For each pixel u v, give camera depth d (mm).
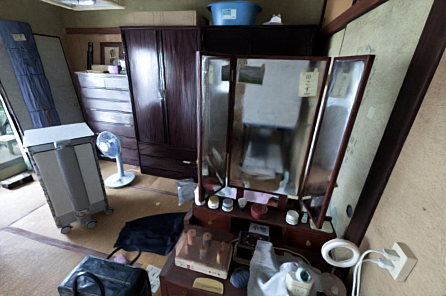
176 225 1752
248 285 775
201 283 790
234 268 857
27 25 2213
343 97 622
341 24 1344
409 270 535
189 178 2502
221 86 763
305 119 785
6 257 1477
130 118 2568
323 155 729
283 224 927
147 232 1706
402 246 556
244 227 1078
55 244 1594
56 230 1726
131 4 2449
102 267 1136
